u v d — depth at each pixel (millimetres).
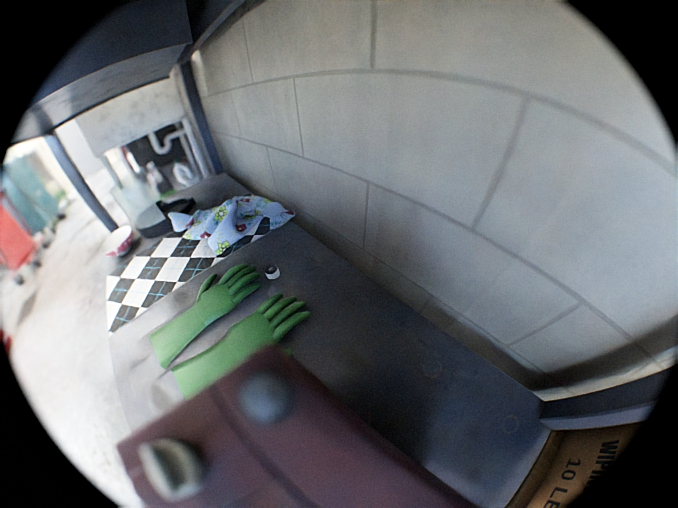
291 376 125
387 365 337
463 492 162
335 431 99
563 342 226
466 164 228
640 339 111
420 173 287
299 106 370
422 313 500
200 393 110
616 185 102
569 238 170
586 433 174
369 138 312
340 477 78
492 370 308
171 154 1281
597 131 94
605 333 159
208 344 360
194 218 629
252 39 308
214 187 826
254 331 365
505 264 261
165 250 553
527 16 69
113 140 542
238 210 622
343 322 400
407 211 352
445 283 382
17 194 569
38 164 974
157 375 299
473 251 295
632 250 108
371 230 460
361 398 298
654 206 74
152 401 259
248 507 58
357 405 290
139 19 119
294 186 597
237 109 564
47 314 509
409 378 318
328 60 252
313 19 204
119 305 405
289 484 74
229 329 386
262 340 354
